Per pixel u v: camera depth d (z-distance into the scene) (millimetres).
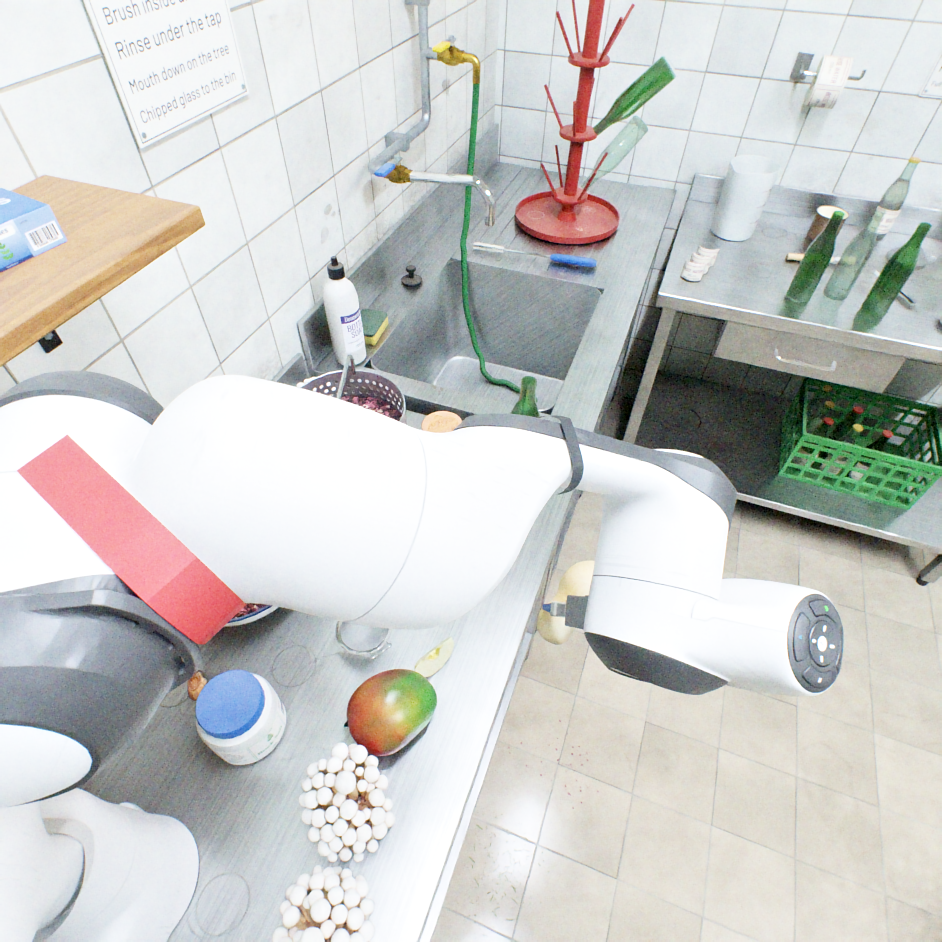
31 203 531
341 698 832
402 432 290
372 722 733
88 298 521
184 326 922
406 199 1516
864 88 1566
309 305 1234
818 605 413
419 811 739
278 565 248
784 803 1518
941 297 1525
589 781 1550
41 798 237
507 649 882
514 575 967
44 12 616
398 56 1289
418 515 271
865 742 1618
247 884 688
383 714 736
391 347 1399
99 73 688
